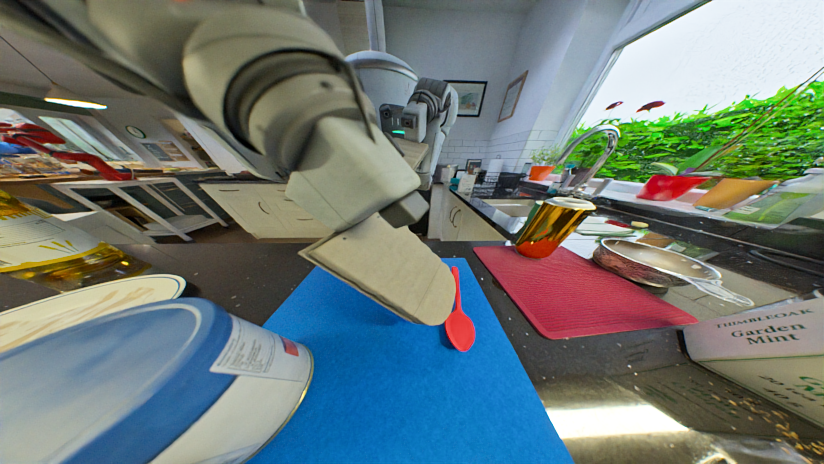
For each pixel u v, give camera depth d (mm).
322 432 110
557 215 233
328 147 61
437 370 143
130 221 1613
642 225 457
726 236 408
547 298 218
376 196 71
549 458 101
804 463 102
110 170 1333
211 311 80
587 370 146
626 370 147
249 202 1472
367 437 108
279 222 1649
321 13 1092
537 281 249
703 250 349
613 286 241
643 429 114
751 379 130
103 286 219
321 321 185
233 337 83
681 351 162
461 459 101
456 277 249
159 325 74
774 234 354
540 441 107
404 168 81
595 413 121
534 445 106
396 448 104
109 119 3060
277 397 102
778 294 234
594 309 203
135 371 58
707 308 210
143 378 56
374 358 151
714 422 118
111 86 2388
